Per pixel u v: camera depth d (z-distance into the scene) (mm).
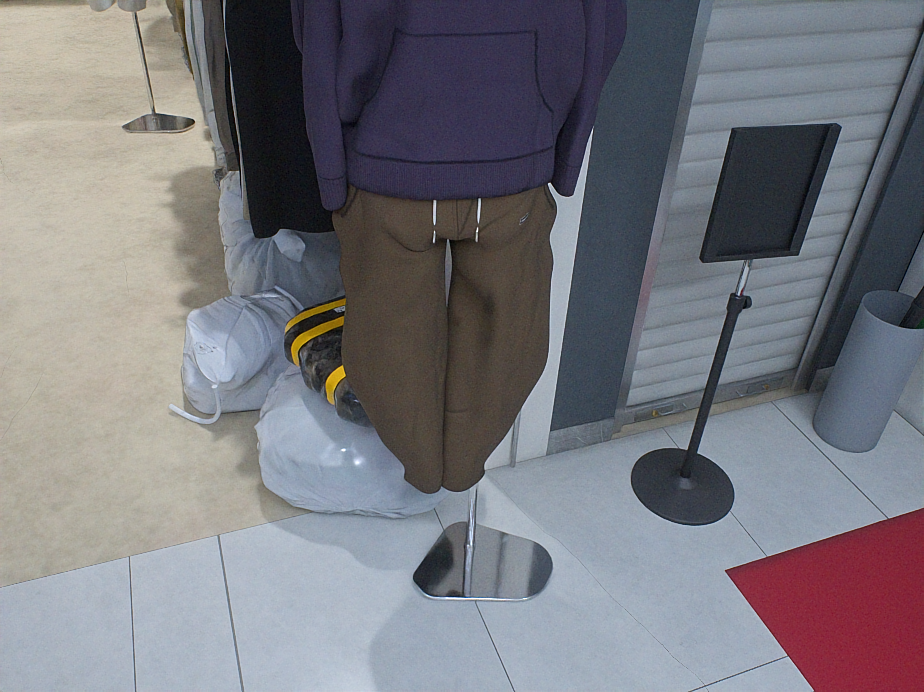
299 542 2132
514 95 1286
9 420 2452
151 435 2428
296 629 1925
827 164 1770
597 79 1347
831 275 2510
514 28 1213
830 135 1727
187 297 3025
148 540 2115
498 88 1267
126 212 3530
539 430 2359
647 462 2410
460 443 1814
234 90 1924
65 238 3329
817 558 2161
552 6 1221
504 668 1868
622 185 1941
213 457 2367
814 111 2085
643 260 2110
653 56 1764
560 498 2300
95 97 4595
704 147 2025
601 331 2209
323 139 1347
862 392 2379
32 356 2703
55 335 2801
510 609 1997
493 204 1406
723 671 1888
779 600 2048
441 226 1407
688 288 2305
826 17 1927
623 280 2127
